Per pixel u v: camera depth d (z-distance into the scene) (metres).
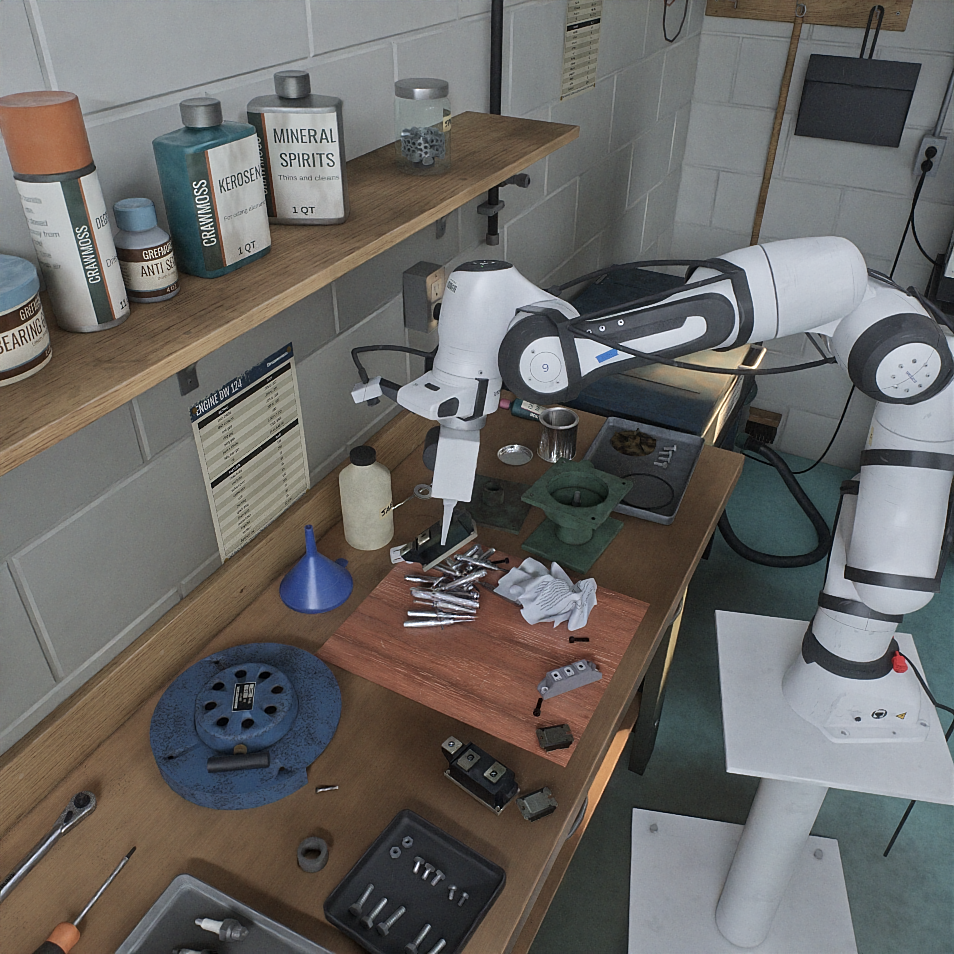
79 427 0.688
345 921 0.923
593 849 1.955
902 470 1.071
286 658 1.191
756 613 2.581
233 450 1.213
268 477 1.304
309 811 1.033
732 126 2.778
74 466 0.970
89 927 0.917
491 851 0.994
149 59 0.906
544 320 0.916
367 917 0.913
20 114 0.677
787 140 2.726
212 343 0.798
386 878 0.963
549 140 1.363
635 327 0.914
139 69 0.899
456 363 1.015
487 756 1.059
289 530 1.363
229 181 0.867
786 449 3.280
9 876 0.944
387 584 1.360
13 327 0.692
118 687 1.108
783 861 1.574
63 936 0.886
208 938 0.906
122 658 1.111
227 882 0.960
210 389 1.137
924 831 1.998
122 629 1.121
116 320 0.799
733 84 2.716
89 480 0.996
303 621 1.293
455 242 1.630
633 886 1.872
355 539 1.418
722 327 0.925
